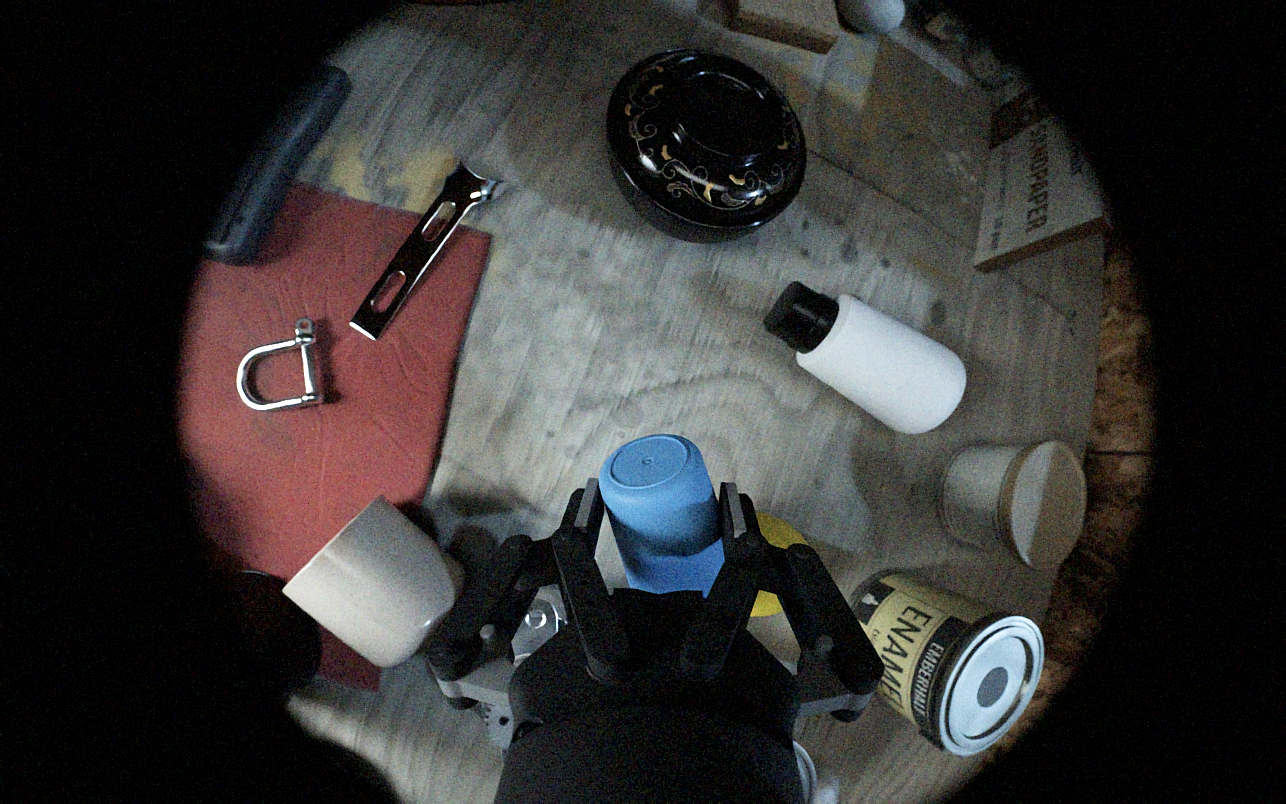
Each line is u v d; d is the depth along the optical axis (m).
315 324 0.284
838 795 0.320
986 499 0.341
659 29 0.358
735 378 0.356
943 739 0.246
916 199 0.412
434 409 0.300
